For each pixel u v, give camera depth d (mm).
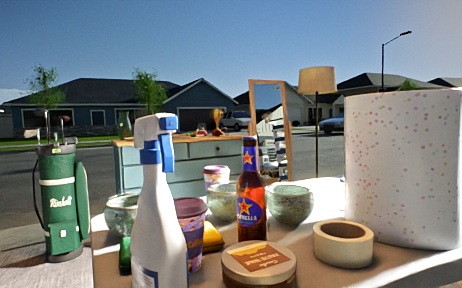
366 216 589
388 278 445
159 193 347
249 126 2772
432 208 531
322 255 501
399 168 538
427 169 525
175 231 338
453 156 530
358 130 594
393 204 549
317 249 512
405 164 533
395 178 543
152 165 346
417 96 517
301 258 516
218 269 486
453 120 523
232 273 411
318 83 2954
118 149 2100
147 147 348
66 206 2027
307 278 451
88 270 1911
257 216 527
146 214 341
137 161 2123
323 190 978
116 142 2110
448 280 507
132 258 364
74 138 2109
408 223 540
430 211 531
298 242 582
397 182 542
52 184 1975
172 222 341
